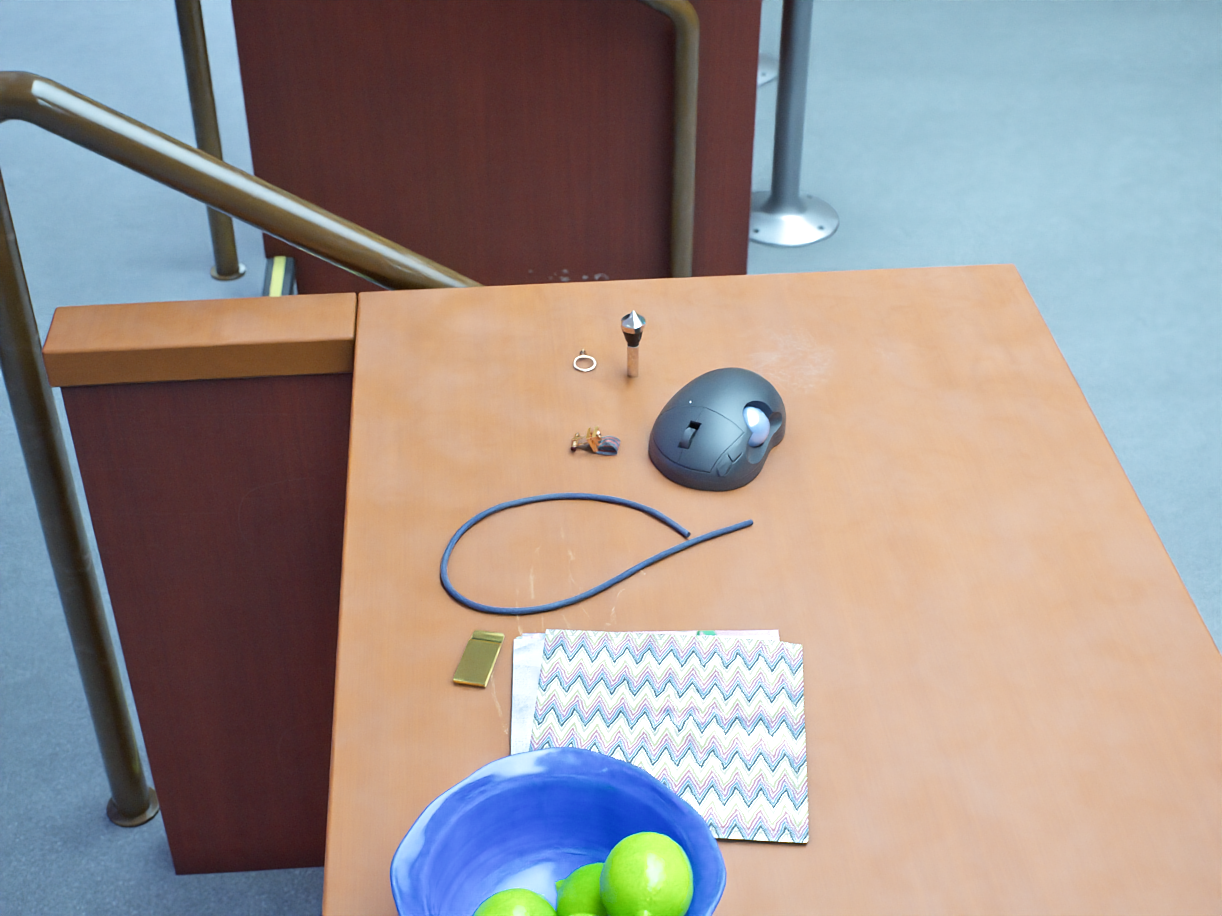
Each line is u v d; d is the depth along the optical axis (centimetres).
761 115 423.4
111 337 151.8
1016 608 123.1
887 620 122.1
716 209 305.2
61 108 146.6
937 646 119.9
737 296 157.0
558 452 138.1
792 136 365.8
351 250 157.1
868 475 135.6
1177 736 112.9
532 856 101.4
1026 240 374.1
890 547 128.5
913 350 149.9
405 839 94.8
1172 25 468.8
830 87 436.3
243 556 166.6
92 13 392.9
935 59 450.2
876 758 111.5
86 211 317.8
